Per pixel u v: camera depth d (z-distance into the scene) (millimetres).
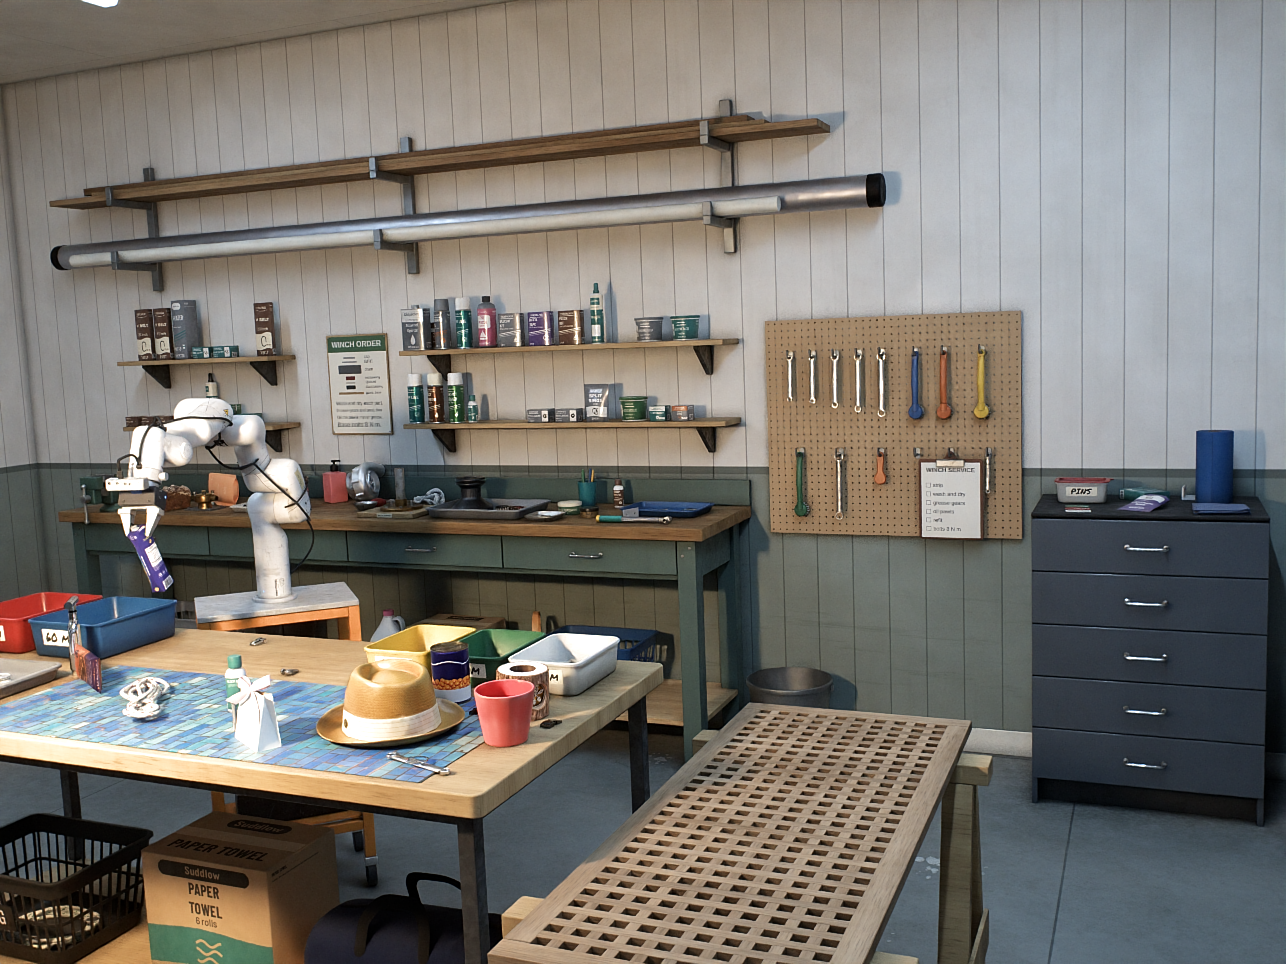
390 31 5042
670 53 4595
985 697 4434
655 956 1669
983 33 4162
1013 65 4138
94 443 5946
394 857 3748
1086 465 4204
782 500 4617
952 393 4328
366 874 3581
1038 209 4163
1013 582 4346
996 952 3040
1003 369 4251
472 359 5081
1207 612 3681
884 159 4340
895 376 4398
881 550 4516
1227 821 3763
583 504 4752
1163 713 3731
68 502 6061
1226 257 3961
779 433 4590
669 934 1746
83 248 5618
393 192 5129
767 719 2666
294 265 5367
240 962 2594
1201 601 3684
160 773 2163
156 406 5767
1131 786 3828
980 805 3970
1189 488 4087
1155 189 4017
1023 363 4243
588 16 4702
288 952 2603
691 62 4568
